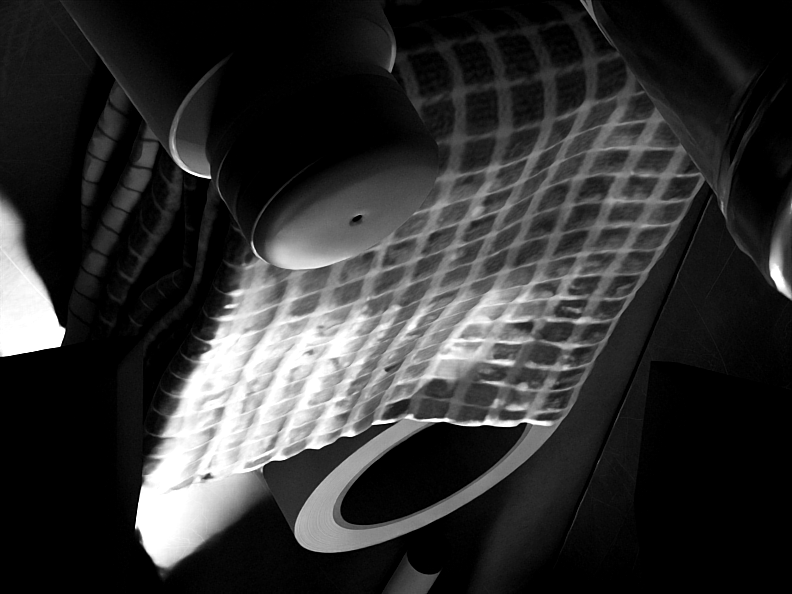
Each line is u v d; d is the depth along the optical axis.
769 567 0.102
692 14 0.346
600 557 0.959
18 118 0.499
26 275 0.560
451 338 0.573
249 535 0.796
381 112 0.368
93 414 0.107
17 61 0.480
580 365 0.593
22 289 0.565
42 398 0.097
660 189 0.528
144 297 0.513
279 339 0.504
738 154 0.344
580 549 0.979
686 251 0.771
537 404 0.605
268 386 0.536
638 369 0.845
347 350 0.532
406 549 0.898
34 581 0.099
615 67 0.483
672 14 0.351
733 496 0.107
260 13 0.369
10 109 0.495
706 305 0.770
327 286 0.491
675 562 0.116
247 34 0.368
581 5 0.482
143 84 0.381
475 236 0.509
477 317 0.562
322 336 0.515
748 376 0.761
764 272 0.366
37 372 0.105
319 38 0.373
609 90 0.485
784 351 0.729
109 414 0.110
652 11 0.357
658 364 0.126
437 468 0.795
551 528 0.975
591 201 0.526
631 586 0.938
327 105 0.366
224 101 0.373
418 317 0.536
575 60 0.476
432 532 0.890
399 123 0.369
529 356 0.586
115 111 0.493
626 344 0.823
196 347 0.491
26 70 0.485
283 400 0.549
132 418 0.122
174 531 0.757
